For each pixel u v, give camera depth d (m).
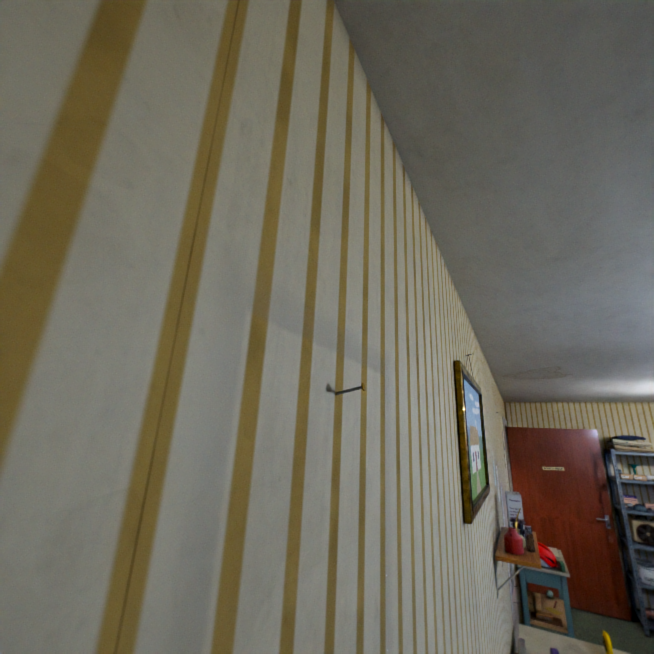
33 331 0.126
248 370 0.227
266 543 0.225
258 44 0.277
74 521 0.131
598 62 0.498
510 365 2.563
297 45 0.338
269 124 0.279
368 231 0.469
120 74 0.167
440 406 0.791
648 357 2.137
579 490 4.260
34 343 0.126
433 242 0.939
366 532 0.364
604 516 4.086
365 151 0.493
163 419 0.169
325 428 0.309
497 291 1.288
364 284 0.435
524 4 0.436
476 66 0.511
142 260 0.167
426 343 0.726
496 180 0.735
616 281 1.163
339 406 0.338
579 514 4.196
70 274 0.139
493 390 2.892
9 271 0.122
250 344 0.231
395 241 0.589
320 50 0.387
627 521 3.784
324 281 0.337
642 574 3.656
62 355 0.133
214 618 0.183
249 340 0.231
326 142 0.375
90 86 0.154
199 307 0.196
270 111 0.282
